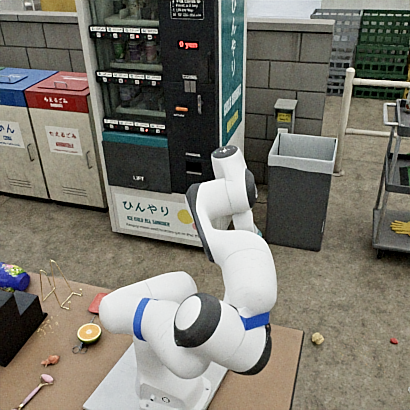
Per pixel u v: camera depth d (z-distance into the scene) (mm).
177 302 1153
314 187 2744
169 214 2894
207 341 837
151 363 1228
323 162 2639
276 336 1513
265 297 876
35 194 3548
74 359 1460
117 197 2955
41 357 1471
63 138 3176
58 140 3199
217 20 2237
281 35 3088
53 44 3664
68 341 1523
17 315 1456
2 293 1420
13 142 3339
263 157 3604
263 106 3386
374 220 3015
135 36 2383
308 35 3035
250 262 910
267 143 3531
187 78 2381
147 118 2896
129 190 2894
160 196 2842
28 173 3455
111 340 1521
